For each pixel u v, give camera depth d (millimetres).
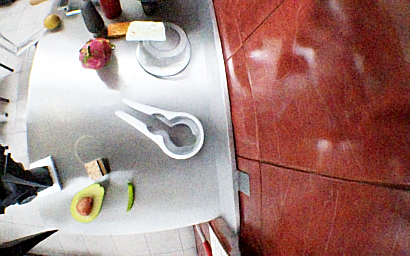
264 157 207
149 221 307
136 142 319
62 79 269
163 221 317
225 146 303
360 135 77
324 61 102
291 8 121
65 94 271
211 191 360
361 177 74
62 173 253
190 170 350
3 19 610
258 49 193
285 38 142
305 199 132
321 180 114
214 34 302
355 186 79
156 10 358
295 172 150
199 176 355
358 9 57
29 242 70
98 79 301
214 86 333
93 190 258
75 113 278
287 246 148
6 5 603
